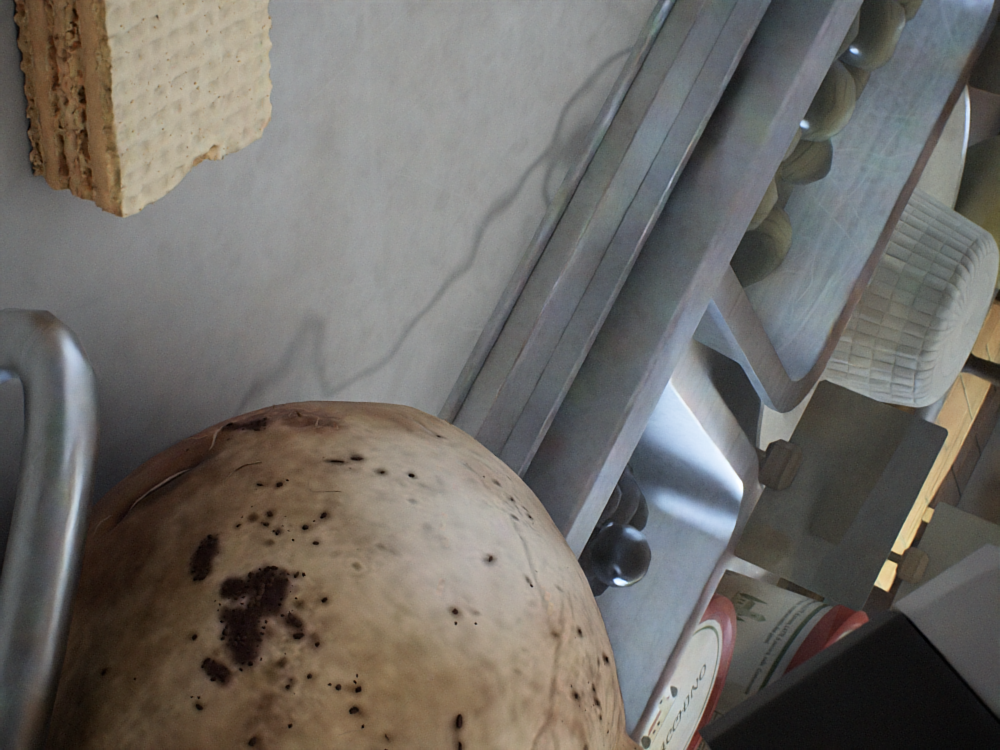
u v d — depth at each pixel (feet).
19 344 0.655
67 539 0.640
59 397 0.647
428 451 0.722
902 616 0.236
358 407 0.750
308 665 0.630
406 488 0.691
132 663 0.646
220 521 0.677
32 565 0.634
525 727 0.654
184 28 0.690
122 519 0.712
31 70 0.690
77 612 0.685
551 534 0.737
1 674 0.628
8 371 0.666
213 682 0.629
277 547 0.661
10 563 0.639
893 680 0.229
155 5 0.670
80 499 0.644
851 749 0.223
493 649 0.656
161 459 0.741
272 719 0.621
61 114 0.689
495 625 0.662
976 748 0.215
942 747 0.217
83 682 0.655
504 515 0.708
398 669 0.636
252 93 0.742
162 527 0.689
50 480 0.640
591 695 0.693
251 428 0.730
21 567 0.634
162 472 0.723
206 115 0.722
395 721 0.630
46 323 0.661
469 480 0.714
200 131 0.722
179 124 0.710
